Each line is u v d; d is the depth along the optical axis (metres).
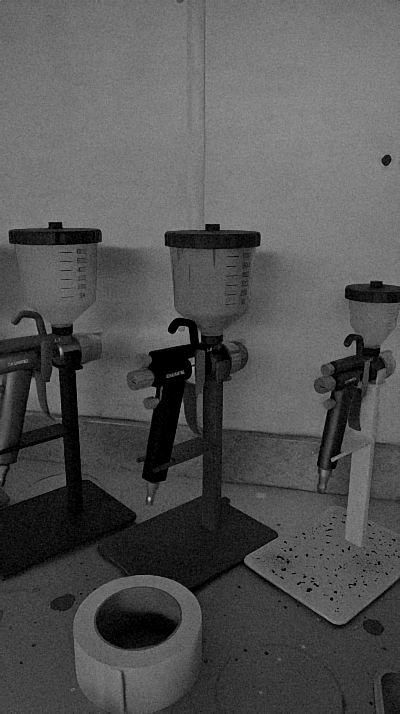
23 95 0.787
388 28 0.667
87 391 0.886
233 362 0.640
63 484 0.824
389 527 0.718
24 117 0.795
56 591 0.595
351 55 0.683
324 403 0.575
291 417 0.820
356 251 0.740
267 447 0.805
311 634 0.537
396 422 0.787
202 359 0.612
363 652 0.516
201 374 0.615
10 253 0.855
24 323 0.880
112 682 0.442
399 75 0.677
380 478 0.778
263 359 0.807
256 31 0.699
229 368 0.636
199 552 0.652
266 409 0.826
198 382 0.615
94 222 0.812
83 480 0.822
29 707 0.457
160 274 0.809
